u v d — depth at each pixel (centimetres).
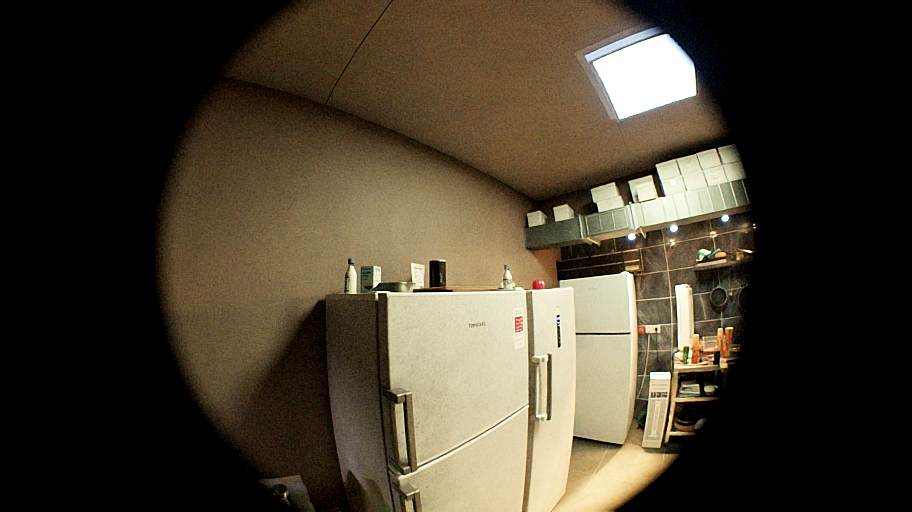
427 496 54.6
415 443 52.4
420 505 47.6
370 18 73.4
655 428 151.6
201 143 72.6
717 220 173.8
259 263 91.3
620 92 106.2
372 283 104.6
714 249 175.6
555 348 124.4
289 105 106.5
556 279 297.8
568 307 144.3
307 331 101.8
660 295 218.9
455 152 187.8
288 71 91.3
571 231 224.1
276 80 94.5
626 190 215.4
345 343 82.0
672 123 125.7
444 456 62.9
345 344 82.0
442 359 69.5
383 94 121.9
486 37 87.7
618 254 246.5
